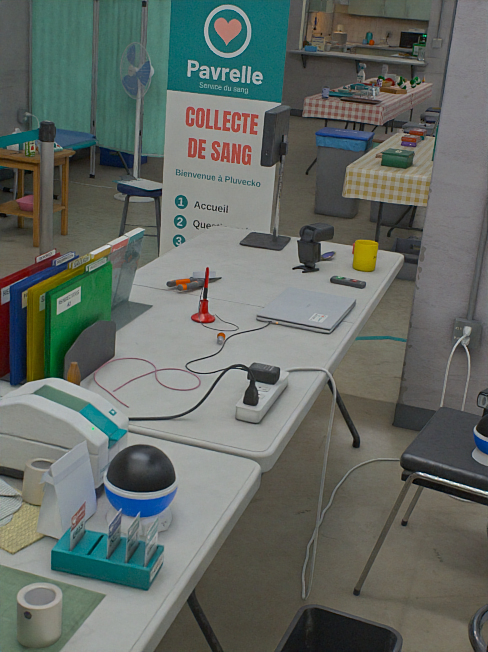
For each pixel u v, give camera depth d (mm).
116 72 7768
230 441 1911
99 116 8000
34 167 5782
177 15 4576
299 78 13717
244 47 4522
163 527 1573
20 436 1663
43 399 1665
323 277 3113
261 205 4740
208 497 1691
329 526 3050
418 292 3636
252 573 2766
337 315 2676
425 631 2576
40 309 2035
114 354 2296
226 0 4480
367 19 17933
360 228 7193
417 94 10718
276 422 2014
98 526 1572
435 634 2567
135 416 1986
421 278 3617
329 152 7358
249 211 4770
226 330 2537
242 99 4603
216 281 2971
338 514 3126
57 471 1499
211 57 4587
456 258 3553
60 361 2077
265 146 3257
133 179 5865
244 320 2634
